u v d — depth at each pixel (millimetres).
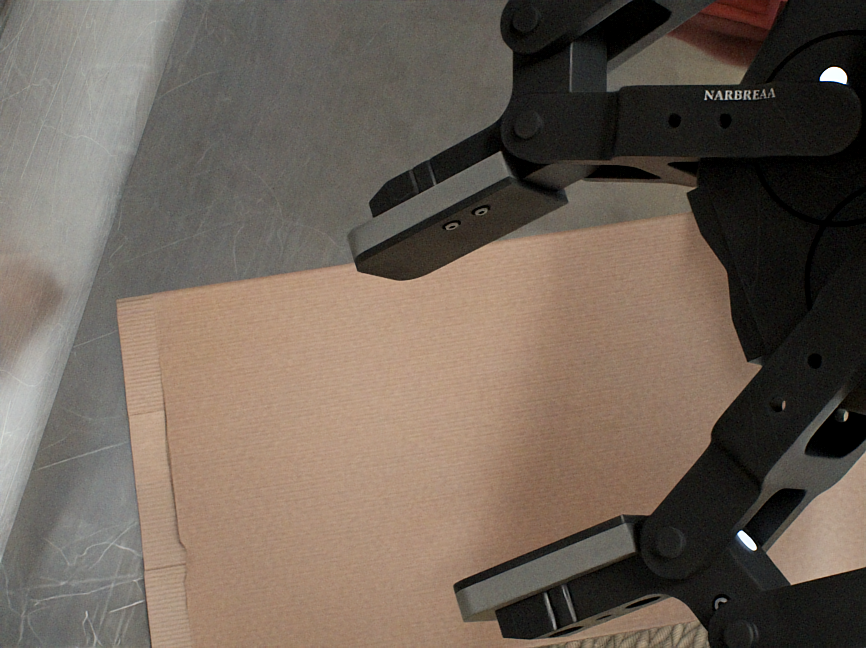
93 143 651
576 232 686
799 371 296
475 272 681
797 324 303
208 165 702
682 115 311
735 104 306
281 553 641
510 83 712
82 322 679
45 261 626
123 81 670
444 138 704
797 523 642
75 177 639
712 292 676
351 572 638
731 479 305
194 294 679
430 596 634
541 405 660
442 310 675
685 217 688
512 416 658
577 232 686
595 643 629
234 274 685
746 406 300
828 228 302
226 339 672
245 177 700
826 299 293
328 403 661
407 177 350
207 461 654
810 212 304
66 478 657
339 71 716
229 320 675
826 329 294
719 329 670
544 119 330
